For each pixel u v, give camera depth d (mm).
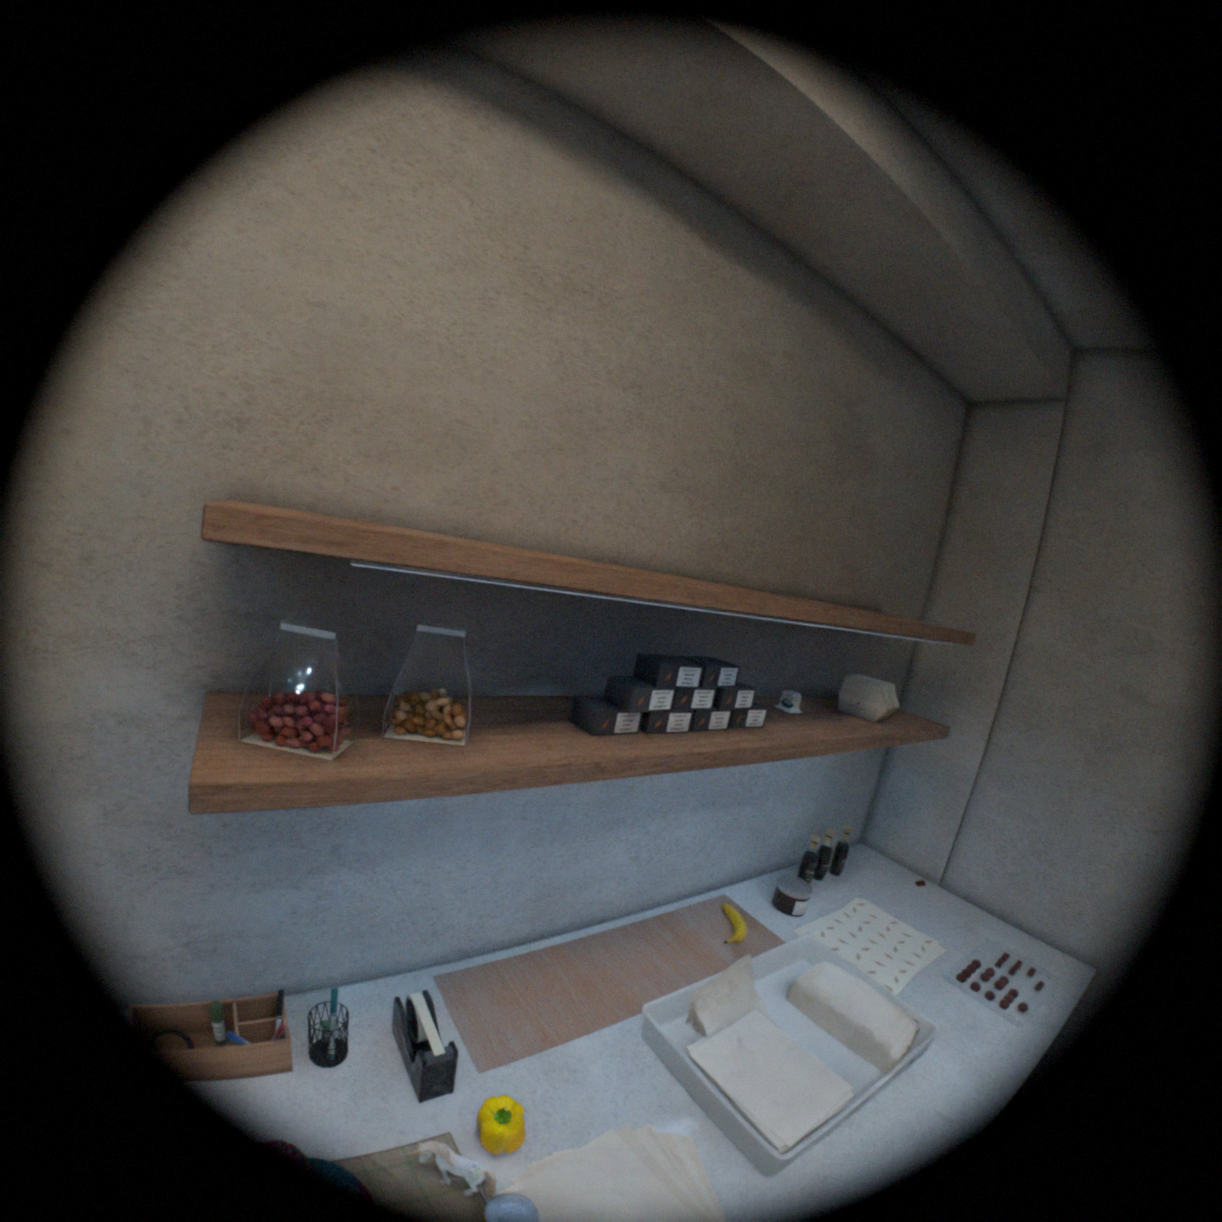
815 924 1609
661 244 1108
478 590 1061
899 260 1233
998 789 1848
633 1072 1006
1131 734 1518
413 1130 794
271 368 784
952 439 1970
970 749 1928
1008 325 1375
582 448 1118
